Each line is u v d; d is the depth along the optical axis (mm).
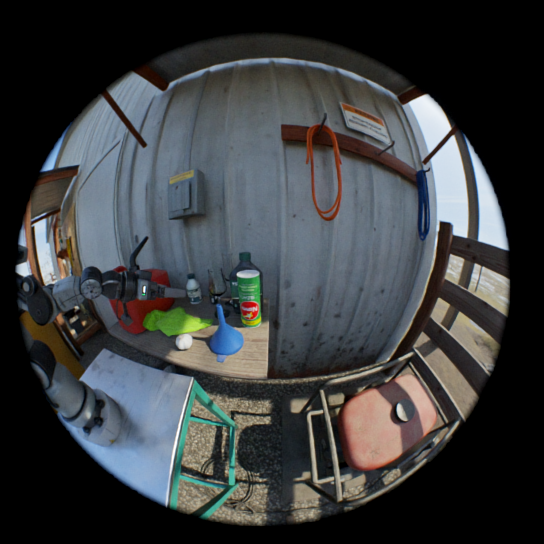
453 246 236
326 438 283
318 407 606
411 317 630
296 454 308
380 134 243
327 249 535
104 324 989
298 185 448
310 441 205
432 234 394
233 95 237
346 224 488
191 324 404
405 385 253
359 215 466
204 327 394
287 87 207
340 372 858
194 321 422
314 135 314
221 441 394
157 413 131
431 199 309
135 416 97
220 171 437
